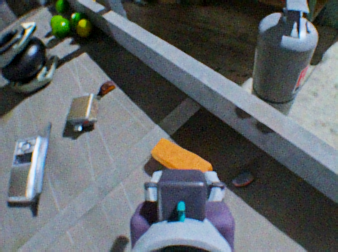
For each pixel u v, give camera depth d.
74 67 0.461
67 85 0.427
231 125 0.321
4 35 0.376
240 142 0.309
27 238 0.232
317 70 1.272
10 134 0.360
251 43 1.487
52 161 0.316
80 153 0.323
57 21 0.512
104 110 0.373
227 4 1.849
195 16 1.775
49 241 0.232
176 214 0.088
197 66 0.316
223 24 1.661
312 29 0.601
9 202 0.269
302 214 0.234
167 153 0.284
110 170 0.300
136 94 0.387
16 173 0.285
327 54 1.349
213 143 0.313
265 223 0.235
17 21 0.729
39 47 0.407
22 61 0.370
